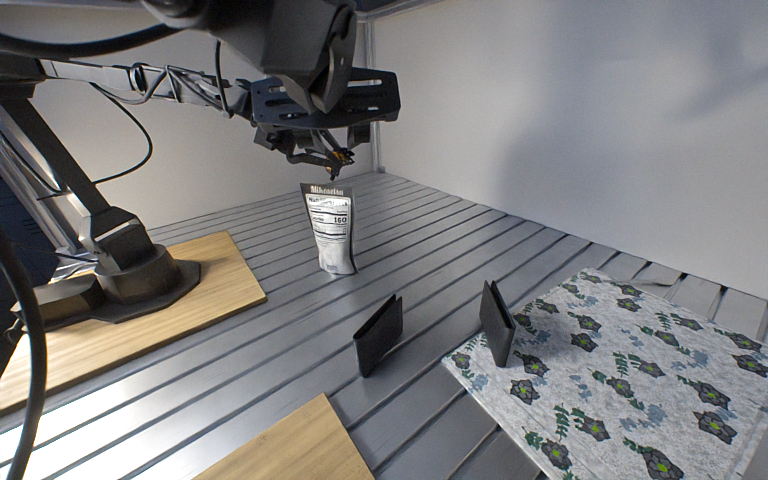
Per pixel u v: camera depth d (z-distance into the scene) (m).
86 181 0.524
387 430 0.370
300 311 0.571
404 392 0.413
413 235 0.816
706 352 0.439
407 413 0.387
